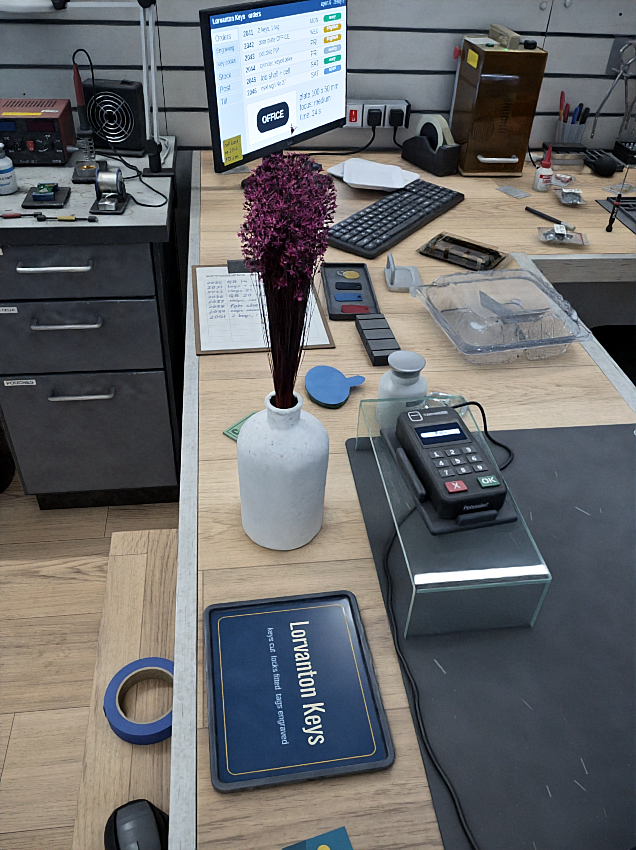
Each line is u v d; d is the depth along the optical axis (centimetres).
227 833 55.6
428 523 70.3
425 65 181.8
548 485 89.1
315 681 65.8
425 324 120.2
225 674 66.0
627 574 78.1
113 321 152.5
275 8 143.6
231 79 140.1
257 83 146.7
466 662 68.5
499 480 71.1
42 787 135.3
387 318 121.2
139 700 93.1
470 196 169.6
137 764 86.4
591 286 231.9
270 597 73.9
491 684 66.7
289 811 57.1
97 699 92.9
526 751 61.6
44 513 192.1
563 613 73.5
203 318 117.6
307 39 155.3
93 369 159.6
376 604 73.8
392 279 128.2
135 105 163.1
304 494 73.8
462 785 59.1
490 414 100.8
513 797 58.4
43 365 157.2
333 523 82.7
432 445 75.0
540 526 83.3
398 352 94.2
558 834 56.3
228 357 109.5
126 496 193.6
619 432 98.3
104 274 145.3
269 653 68.0
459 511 70.0
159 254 146.2
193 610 72.2
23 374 159.0
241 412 98.7
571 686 66.8
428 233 150.8
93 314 150.8
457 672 67.5
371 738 61.7
